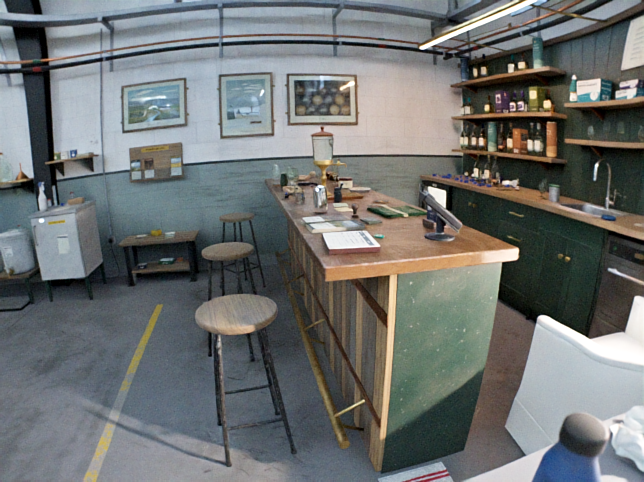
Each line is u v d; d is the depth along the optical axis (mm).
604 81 1955
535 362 1349
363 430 1517
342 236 1291
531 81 2817
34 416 1562
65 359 2137
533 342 1375
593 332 1878
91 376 1987
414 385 1259
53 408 1642
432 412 1320
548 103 2512
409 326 1185
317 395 1933
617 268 1690
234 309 1422
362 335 1460
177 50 3174
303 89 3715
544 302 2379
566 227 2110
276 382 1426
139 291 3393
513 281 2749
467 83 3540
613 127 2046
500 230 2871
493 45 3252
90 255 3218
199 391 1949
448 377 1285
